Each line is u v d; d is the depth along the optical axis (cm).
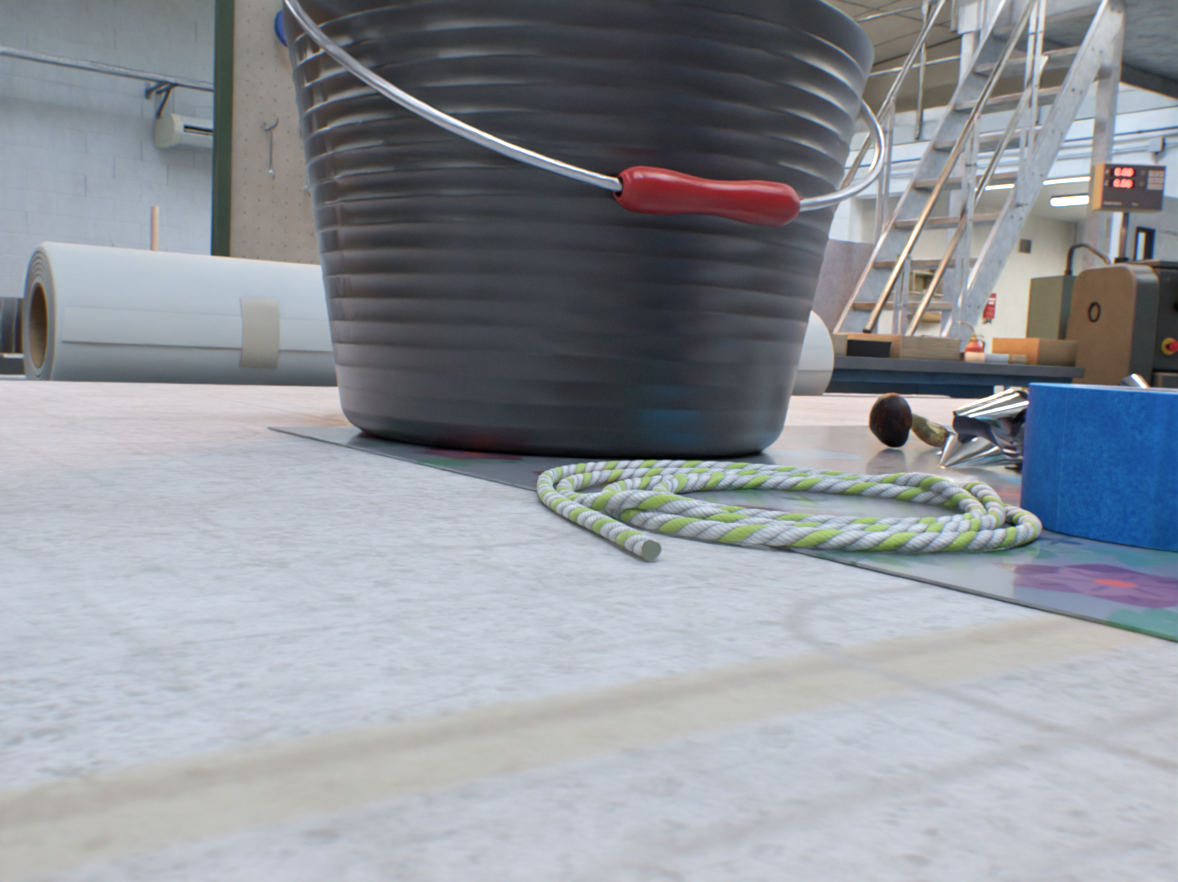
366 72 54.2
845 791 15.9
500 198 55.1
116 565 28.3
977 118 562.5
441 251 56.6
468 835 13.9
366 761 16.1
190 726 17.2
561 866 13.2
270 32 312.2
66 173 1103.5
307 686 19.4
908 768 16.9
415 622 24.0
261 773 15.4
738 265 58.3
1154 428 37.8
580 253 55.4
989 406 63.1
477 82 54.1
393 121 56.3
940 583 30.5
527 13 53.0
